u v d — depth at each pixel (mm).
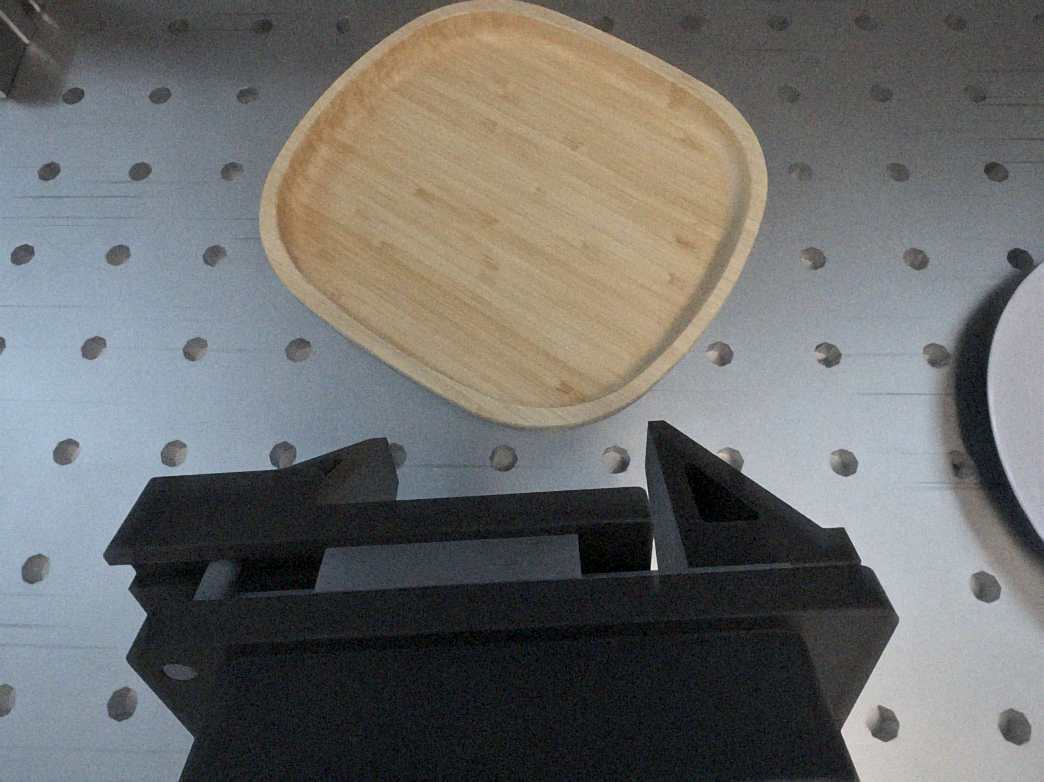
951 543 263
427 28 266
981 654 249
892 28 355
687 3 365
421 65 273
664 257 240
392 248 244
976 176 321
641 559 102
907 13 358
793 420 282
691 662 82
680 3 365
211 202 327
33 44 366
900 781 235
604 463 289
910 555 261
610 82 268
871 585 85
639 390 209
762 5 363
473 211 249
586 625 83
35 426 289
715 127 252
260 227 233
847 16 359
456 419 285
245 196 328
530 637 85
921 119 334
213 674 89
